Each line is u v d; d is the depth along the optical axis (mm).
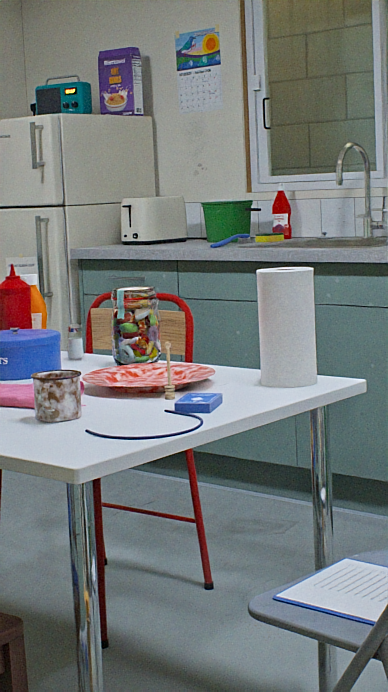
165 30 4661
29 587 3113
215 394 1986
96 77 4954
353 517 3631
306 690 2409
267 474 3894
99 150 4482
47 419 1894
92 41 4947
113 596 3016
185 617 2847
